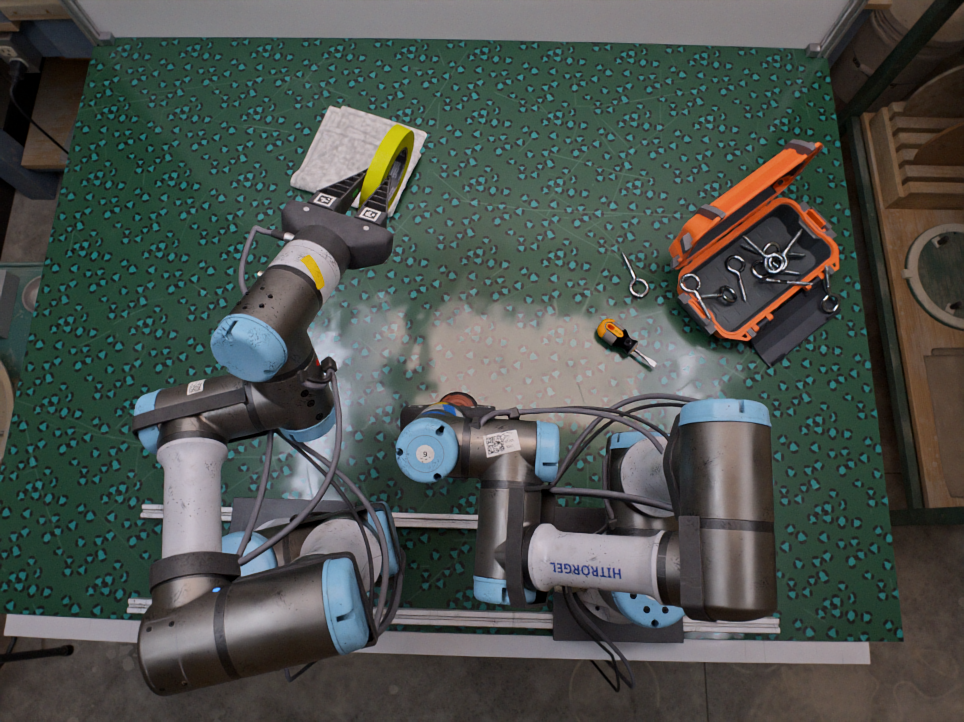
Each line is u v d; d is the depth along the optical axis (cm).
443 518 93.0
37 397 100.1
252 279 104.9
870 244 175.8
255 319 54.0
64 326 103.1
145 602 90.3
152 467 97.2
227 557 54.9
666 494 64.0
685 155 110.2
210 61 115.9
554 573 58.9
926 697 169.8
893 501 183.2
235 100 113.7
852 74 207.7
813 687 170.9
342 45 116.5
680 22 110.9
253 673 50.0
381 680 172.3
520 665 173.0
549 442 64.1
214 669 48.8
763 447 52.3
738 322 101.8
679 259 94.0
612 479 76.3
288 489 96.2
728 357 101.0
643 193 108.4
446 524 92.8
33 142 194.6
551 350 101.5
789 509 94.9
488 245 106.1
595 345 101.6
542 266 105.1
